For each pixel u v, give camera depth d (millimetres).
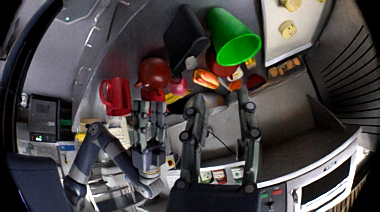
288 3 138
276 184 275
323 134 307
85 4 399
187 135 131
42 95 1073
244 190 75
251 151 96
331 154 162
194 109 154
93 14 658
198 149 153
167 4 164
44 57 630
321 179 171
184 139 130
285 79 623
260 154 430
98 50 305
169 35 209
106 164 687
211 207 73
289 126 581
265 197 279
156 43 249
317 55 353
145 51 262
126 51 240
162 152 283
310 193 181
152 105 331
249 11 203
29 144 587
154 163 269
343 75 187
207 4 180
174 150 1027
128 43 221
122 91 311
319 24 205
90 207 1317
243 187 77
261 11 202
